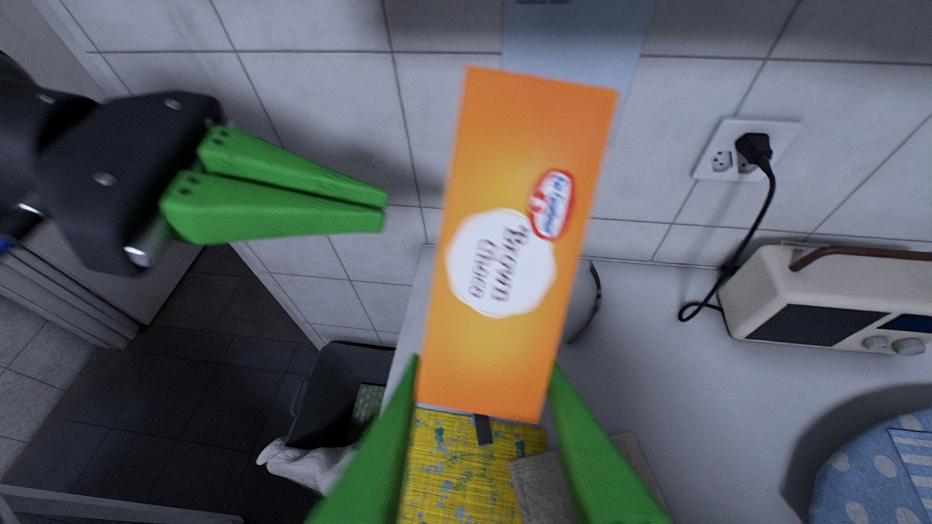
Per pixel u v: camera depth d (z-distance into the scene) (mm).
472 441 497
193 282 1820
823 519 379
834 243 563
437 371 176
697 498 447
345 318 1019
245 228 186
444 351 173
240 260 1890
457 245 161
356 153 559
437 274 164
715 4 352
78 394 1502
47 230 1268
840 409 497
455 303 167
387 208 645
